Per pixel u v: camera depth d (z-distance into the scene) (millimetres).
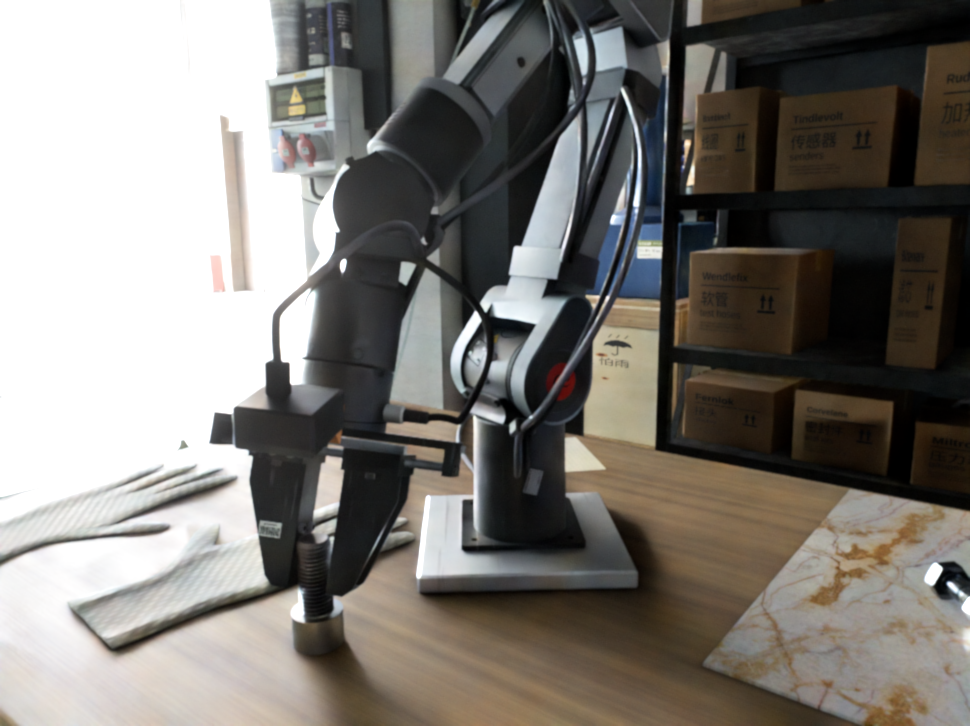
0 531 619
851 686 403
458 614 482
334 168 2031
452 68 499
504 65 482
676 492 686
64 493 707
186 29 10328
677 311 2734
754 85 2633
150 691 410
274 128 2158
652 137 3078
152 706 398
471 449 819
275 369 374
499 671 422
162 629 469
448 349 2092
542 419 510
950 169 1937
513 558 529
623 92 523
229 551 573
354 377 433
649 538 590
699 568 540
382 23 1983
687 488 695
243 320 7869
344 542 435
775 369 2248
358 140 2072
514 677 416
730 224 2741
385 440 438
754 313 2335
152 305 9324
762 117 2260
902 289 2061
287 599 505
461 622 473
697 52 9458
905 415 2308
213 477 730
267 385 378
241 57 9756
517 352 520
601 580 509
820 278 2398
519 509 539
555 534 553
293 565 442
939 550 561
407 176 441
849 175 2100
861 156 2075
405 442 436
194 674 425
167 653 445
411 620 476
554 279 530
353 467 433
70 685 418
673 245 2381
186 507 667
